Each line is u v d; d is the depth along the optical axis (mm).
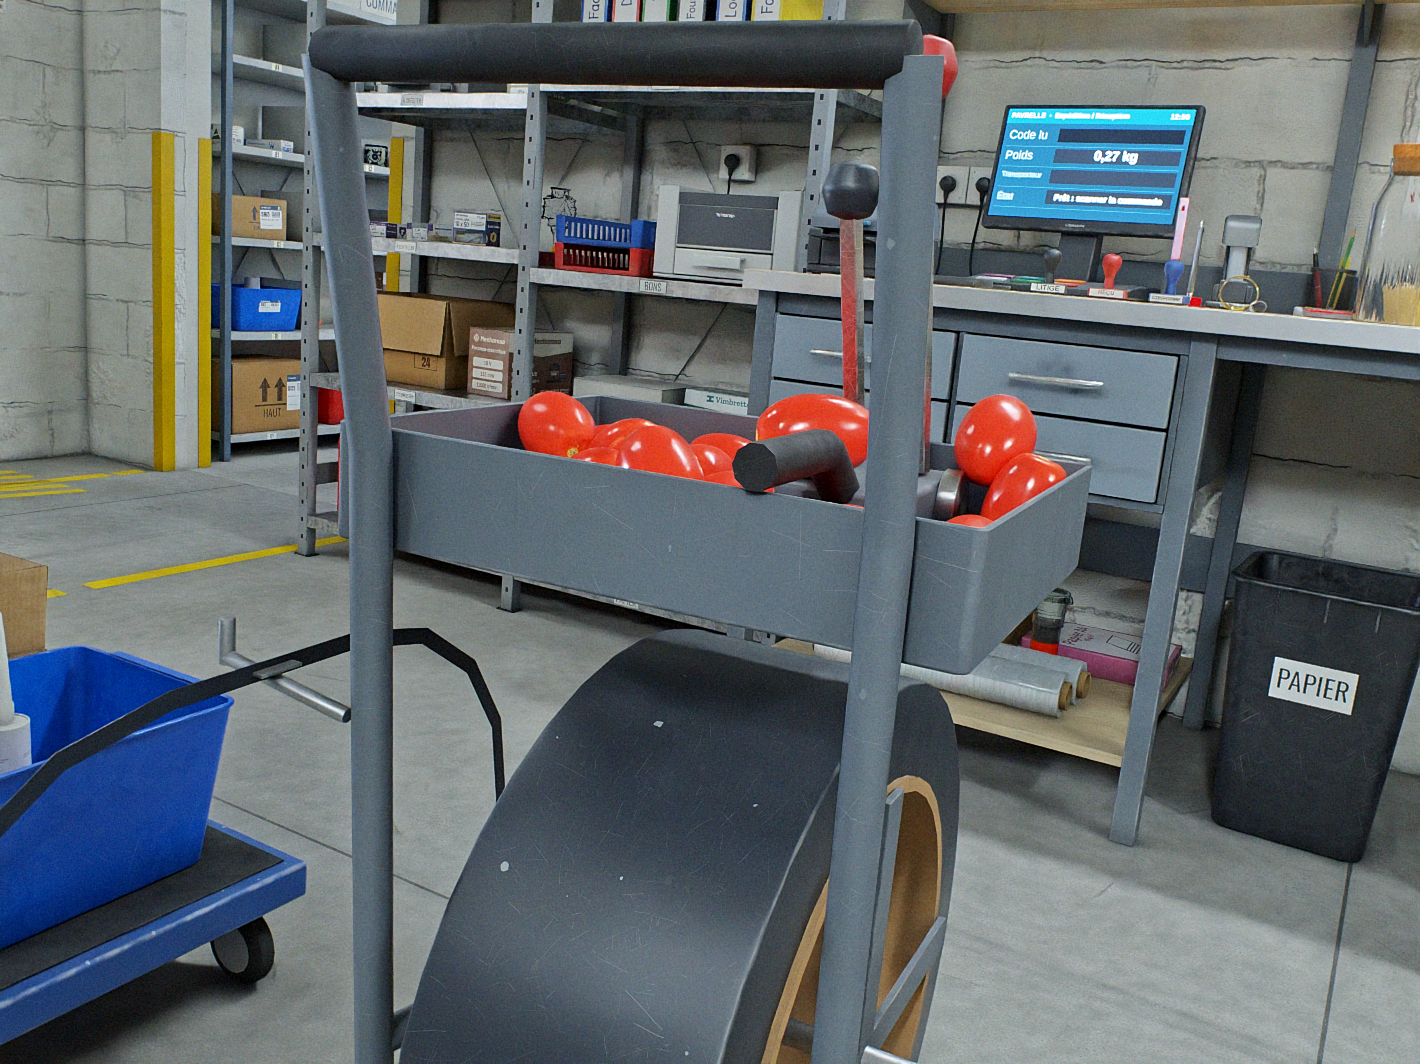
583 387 3029
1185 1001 1605
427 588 3234
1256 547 2569
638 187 3239
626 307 3290
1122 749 2081
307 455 3391
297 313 4961
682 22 504
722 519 597
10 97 4171
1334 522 2510
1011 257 2757
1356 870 2035
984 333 2068
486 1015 679
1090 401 1968
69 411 4562
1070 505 732
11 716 1214
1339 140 2369
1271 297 2498
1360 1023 1587
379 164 5484
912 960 956
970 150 2788
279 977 1487
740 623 601
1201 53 2517
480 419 815
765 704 783
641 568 622
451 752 2198
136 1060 1315
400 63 562
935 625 556
